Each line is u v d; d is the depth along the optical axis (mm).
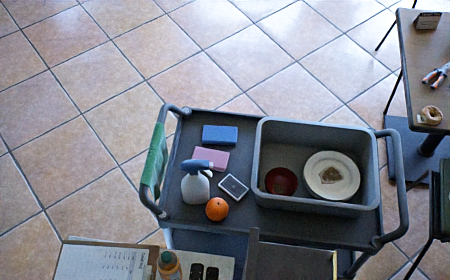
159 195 1580
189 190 1393
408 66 1999
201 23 3147
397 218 2369
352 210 1390
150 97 2773
